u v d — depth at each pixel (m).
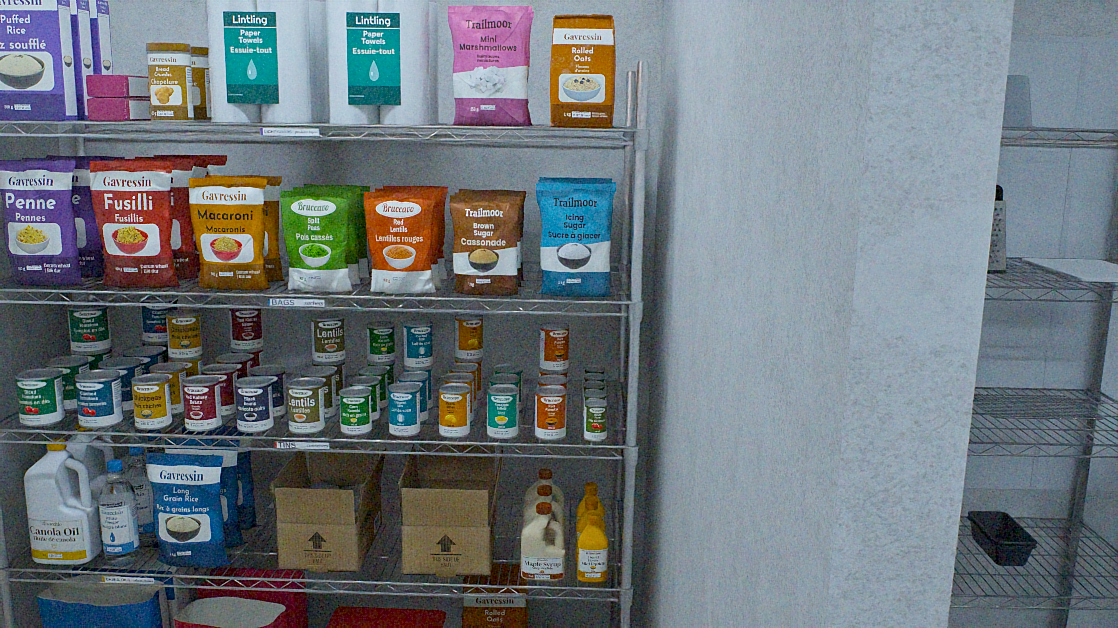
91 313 2.494
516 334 2.800
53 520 2.333
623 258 2.693
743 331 1.223
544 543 2.312
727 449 1.331
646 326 2.786
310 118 2.173
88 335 2.501
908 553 0.774
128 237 2.192
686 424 1.840
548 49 2.635
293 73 2.114
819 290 0.837
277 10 2.077
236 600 2.515
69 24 2.142
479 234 2.172
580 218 2.163
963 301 0.731
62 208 2.195
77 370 2.408
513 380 2.360
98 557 2.599
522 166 2.701
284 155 2.712
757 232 1.140
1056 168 2.661
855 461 0.759
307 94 2.152
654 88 2.649
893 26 0.692
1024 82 2.228
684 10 2.035
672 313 2.167
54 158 2.315
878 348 0.740
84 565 2.367
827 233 0.814
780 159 1.014
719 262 1.448
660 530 2.348
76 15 2.180
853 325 0.737
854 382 0.746
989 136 0.706
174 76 2.119
